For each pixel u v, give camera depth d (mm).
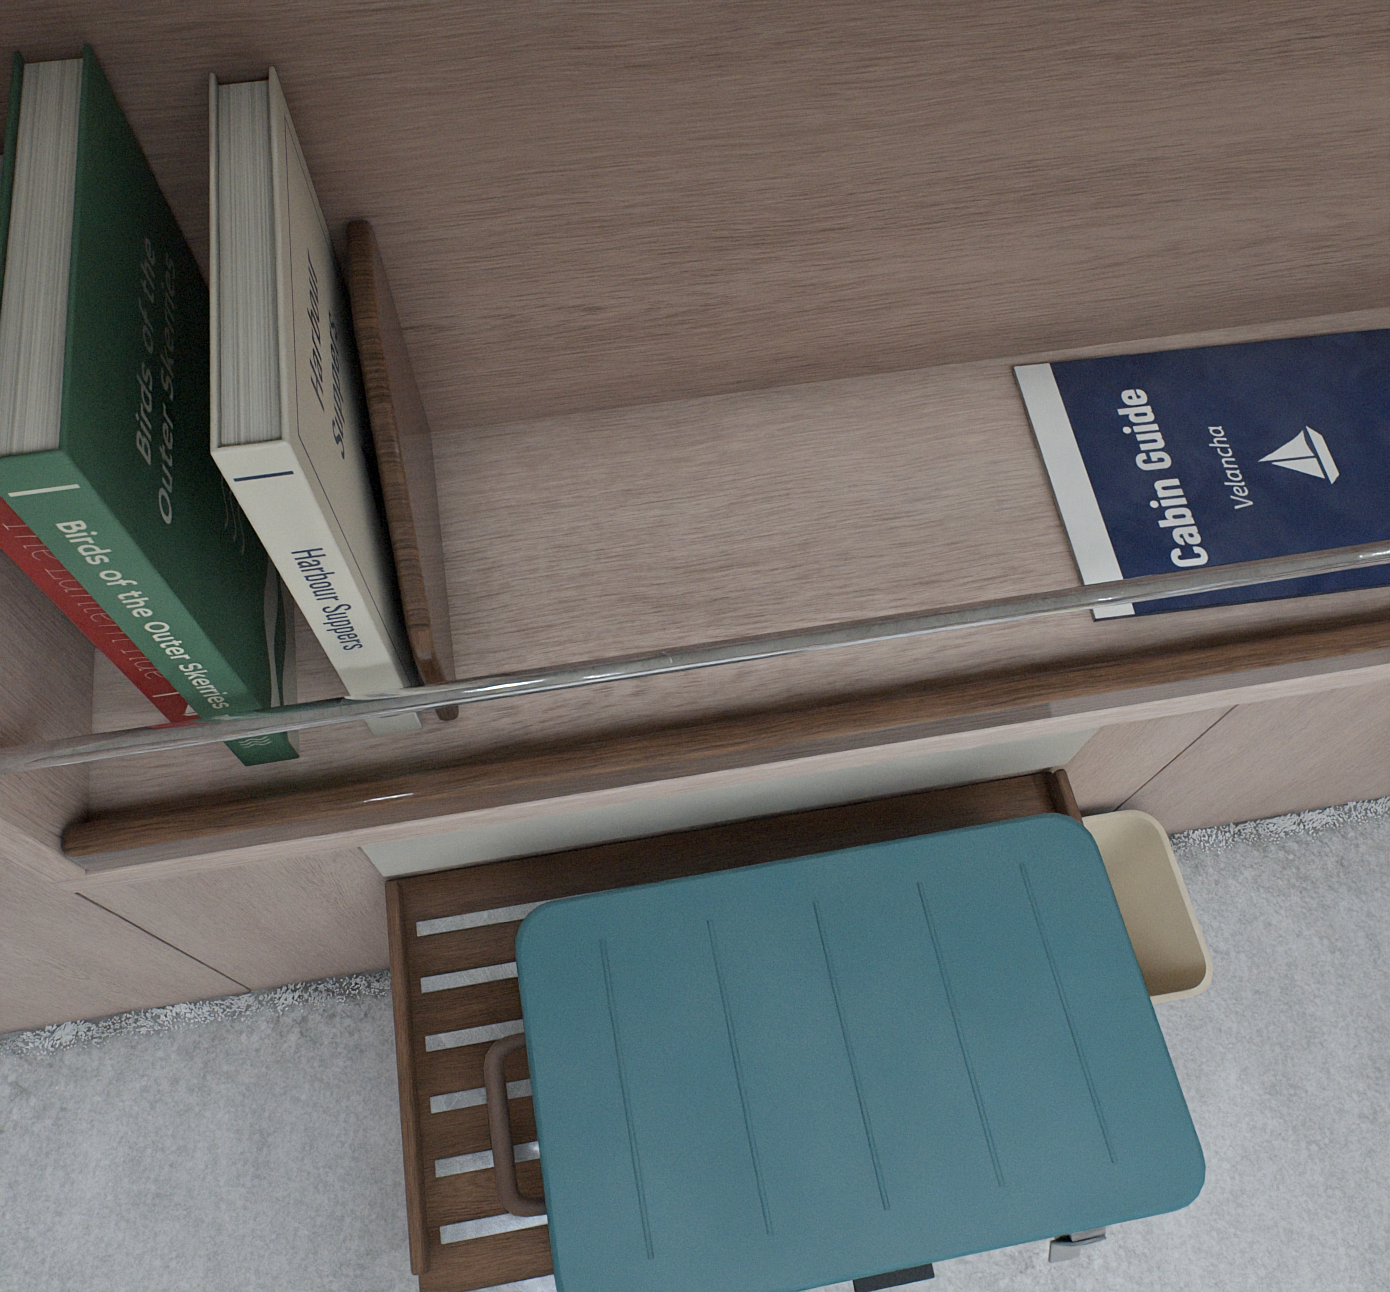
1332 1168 1627
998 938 1090
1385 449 603
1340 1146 1640
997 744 1232
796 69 444
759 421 609
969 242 545
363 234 461
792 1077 1035
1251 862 1813
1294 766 1583
